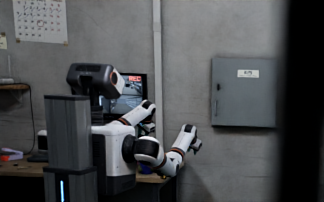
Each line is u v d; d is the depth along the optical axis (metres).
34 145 3.256
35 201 3.336
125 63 3.092
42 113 3.208
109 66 2.046
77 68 2.069
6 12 3.099
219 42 3.012
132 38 3.057
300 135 0.129
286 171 0.131
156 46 3.031
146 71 3.090
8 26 3.115
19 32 3.114
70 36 3.091
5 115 3.233
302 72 0.125
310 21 0.123
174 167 2.369
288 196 0.132
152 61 3.073
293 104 0.127
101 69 2.042
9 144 3.270
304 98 0.127
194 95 3.091
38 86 3.174
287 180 0.131
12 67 3.165
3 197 3.022
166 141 3.169
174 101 3.111
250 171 3.157
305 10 0.122
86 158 1.984
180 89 3.092
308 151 0.129
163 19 3.016
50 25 3.087
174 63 3.063
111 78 2.043
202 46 3.026
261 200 3.190
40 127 3.228
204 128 3.128
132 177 2.169
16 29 3.112
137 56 3.076
